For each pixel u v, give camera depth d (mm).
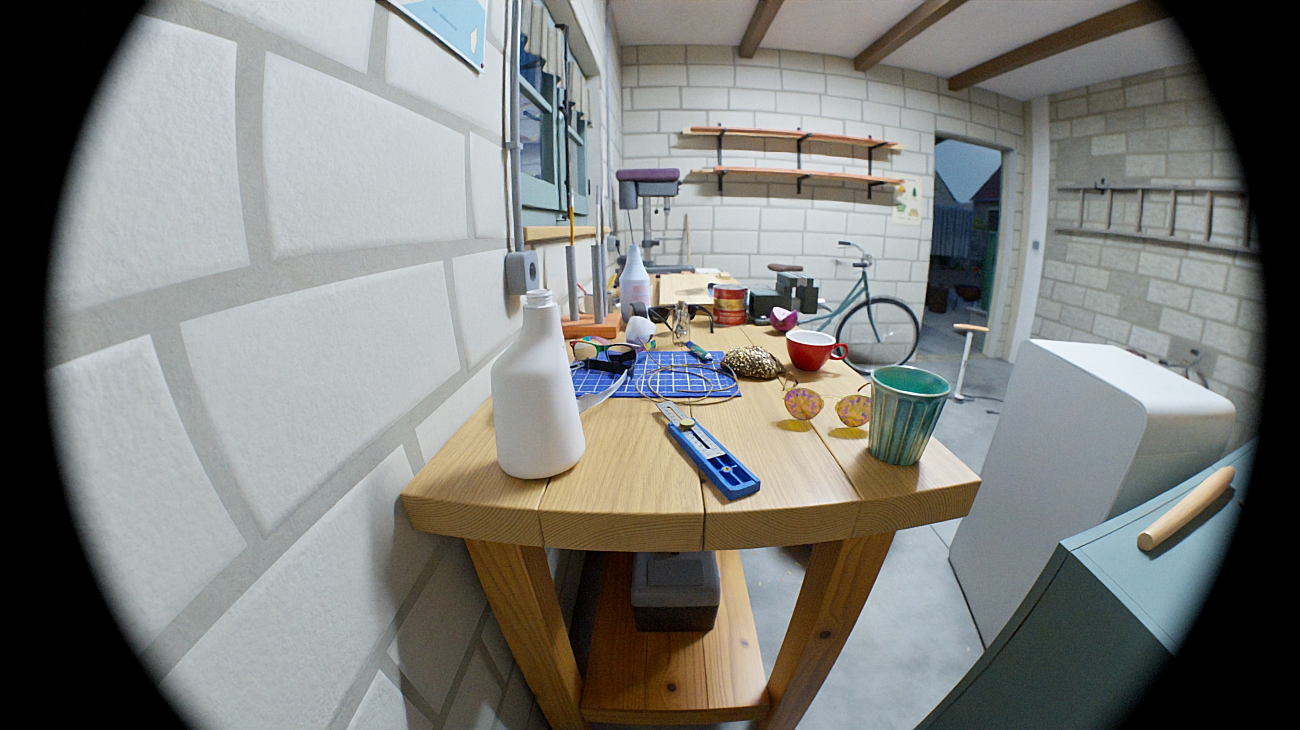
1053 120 2115
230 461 166
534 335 365
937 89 2448
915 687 681
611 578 975
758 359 650
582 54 1437
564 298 1126
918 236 2818
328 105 239
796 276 995
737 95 2566
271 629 161
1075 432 607
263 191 193
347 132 270
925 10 1492
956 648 754
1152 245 1430
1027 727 233
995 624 713
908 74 2432
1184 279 1204
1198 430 350
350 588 254
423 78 371
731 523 342
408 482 374
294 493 218
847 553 433
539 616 479
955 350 3402
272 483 198
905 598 978
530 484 380
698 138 2670
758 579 1156
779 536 348
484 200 577
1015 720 256
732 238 2875
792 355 676
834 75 2483
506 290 686
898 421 365
